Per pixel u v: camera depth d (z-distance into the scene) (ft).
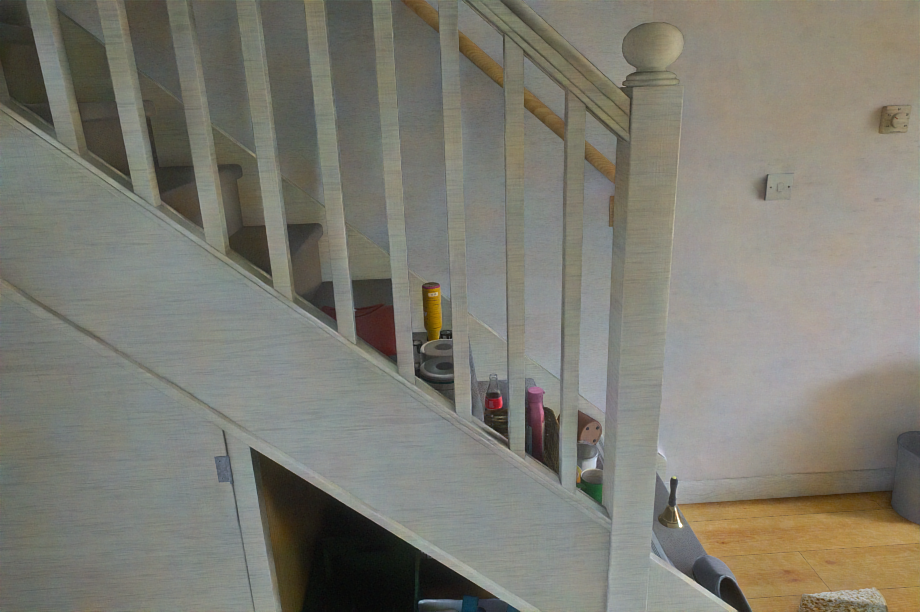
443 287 7.016
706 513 7.859
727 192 6.862
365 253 6.742
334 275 3.885
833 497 8.074
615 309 4.172
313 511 6.158
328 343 4.021
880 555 7.069
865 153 6.814
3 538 4.337
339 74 6.269
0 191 3.620
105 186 3.610
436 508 4.451
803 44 6.428
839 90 6.591
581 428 6.888
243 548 4.484
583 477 5.888
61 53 3.455
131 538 4.395
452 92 3.592
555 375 7.430
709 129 6.641
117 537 4.386
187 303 3.888
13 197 3.635
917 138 6.795
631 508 4.489
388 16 3.450
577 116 3.671
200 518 4.376
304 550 5.687
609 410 4.445
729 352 7.464
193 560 4.480
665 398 7.608
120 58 3.440
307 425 4.193
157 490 4.289
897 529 7.465
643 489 4.445
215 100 6.279
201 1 5.999
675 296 7.205
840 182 6.899
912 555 7.053
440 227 6.805
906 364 7.648
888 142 6.791
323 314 4.076
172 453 4.208
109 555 4.428
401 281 3.921
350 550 6.349
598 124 6.561
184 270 3.823
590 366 7.419
